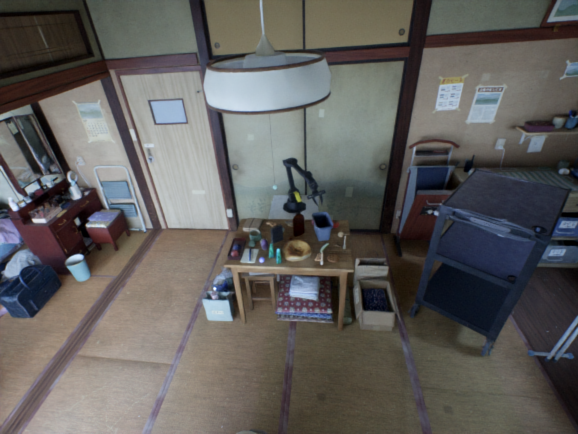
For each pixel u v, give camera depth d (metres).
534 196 2.021
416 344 2.391
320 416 2.028
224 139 3.210
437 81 2.609
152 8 2.589
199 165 3.377
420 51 2.494
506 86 2.559
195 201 3.658
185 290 3.047
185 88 2.929
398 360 2.298
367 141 2.987
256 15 2.556
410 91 2.669
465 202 2.026
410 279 2.938
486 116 2.708
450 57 2.500
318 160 3.165
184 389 2.244
